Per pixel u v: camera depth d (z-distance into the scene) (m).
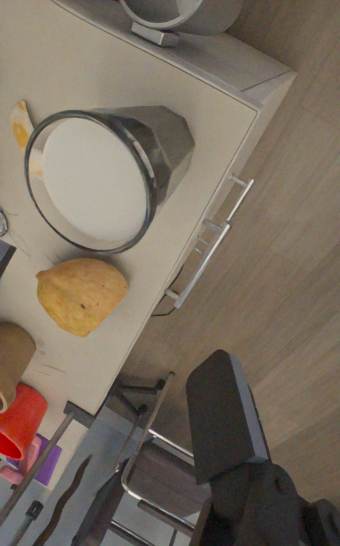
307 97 0.936
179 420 2.037
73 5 0.257
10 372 0.445
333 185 1.038
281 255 1.226
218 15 0.280
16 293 0.458
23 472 0.840
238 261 1.302
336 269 1.180
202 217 0.299
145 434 1.519
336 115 0.933
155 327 1.672
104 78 0.263
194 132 0.261
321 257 1.177
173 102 0.255
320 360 1.418
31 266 0.416
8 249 0.081
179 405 1.953
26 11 0.255
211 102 0.245
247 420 0.092
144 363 1.859
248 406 0.097
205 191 0.284
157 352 1.769
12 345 0.465
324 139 0.979
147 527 1.850
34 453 0.721
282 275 1.268
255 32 0.894
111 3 0.365
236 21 0.895
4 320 0.507
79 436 0.635
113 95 0.268
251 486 0.080
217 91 0.240
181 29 0.266
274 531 0.069
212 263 1.349
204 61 0.303
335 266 1.176
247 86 0.293
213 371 0.111
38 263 0.409
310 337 1.373
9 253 0.080
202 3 0.233
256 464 0.087
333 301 1.250
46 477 0.853
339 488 1.861
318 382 1.487
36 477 0.885
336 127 0.950
